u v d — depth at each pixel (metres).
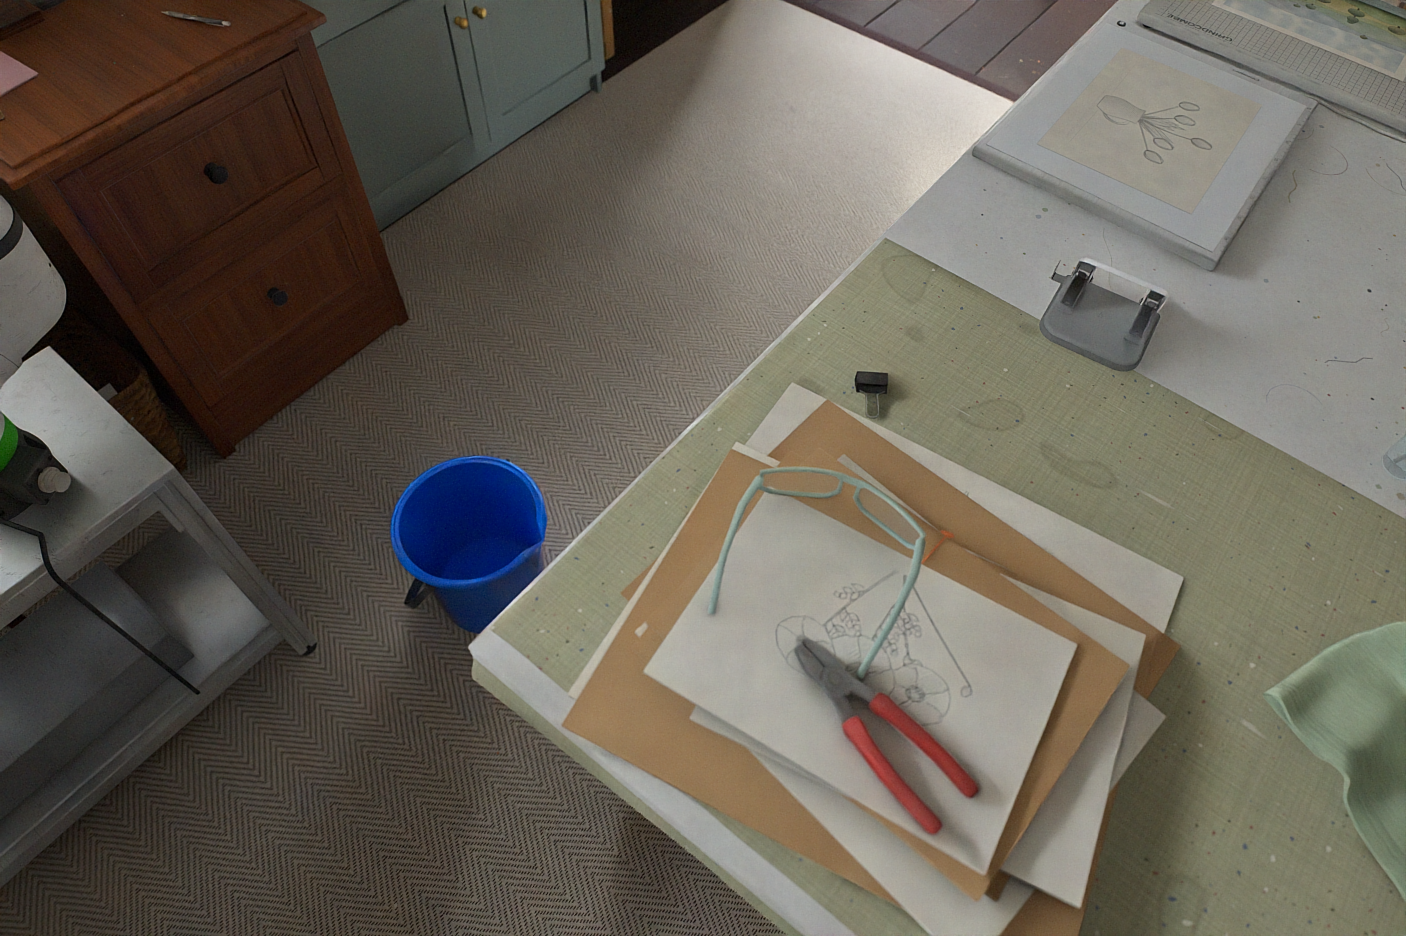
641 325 2.226
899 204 2.507
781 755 0.697
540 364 2.148
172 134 1.488
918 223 1.095
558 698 0.754
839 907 0.668
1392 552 0.854
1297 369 0.983
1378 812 0.711
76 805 1.427
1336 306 1.040
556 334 2.202
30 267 1.093
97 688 1.423
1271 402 0.955
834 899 0.670
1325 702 0.763
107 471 1.213
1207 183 1.127
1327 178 1.175
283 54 1.574
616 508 0.857
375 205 2.263
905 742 0.702
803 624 0.756
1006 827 0.672
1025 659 0.743
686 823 0.701
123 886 1.486
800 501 0.828
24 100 1.399
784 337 0.984
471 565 1.837
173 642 1.500
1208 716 0.759
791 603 0.766
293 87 1.622
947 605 0.769
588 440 2.029
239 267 1.738
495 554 1.853
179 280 1.649
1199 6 1.367
